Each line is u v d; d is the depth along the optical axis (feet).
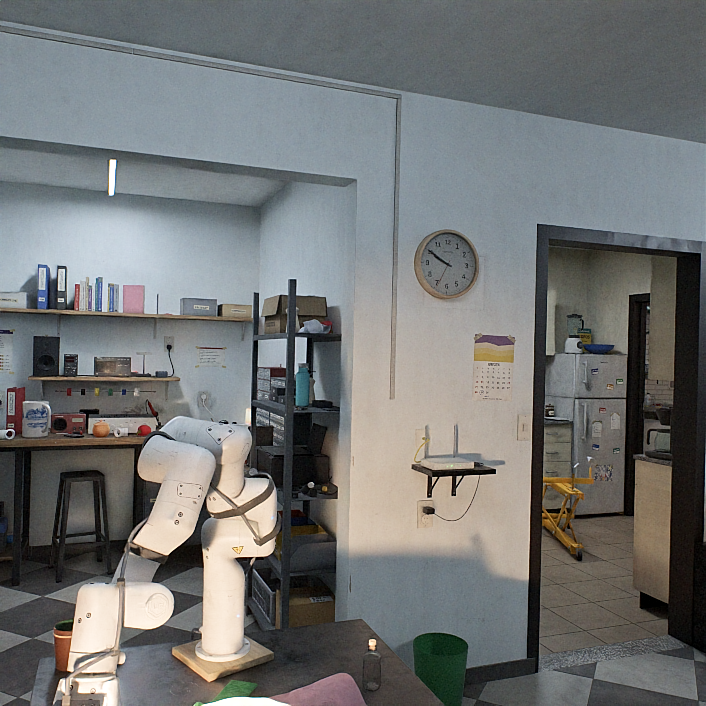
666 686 9.972
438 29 7.637
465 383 9.829
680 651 11.187
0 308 14.450
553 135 10.329
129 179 14.726
